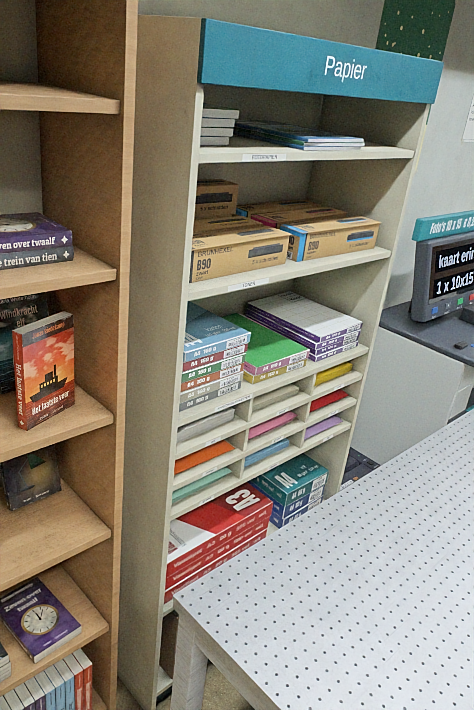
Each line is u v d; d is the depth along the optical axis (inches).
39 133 48.49
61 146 46.56
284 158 49.89
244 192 67.07
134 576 66.04
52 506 58.11
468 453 66.82
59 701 61.92
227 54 41.10
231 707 74.34
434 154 92.58
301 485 77.26
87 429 49.04
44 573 66.83
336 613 44.90
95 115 42.14
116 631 62.49
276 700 38.19
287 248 58.05
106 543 57.69
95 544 55.36
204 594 45.13
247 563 48.41
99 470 55.07
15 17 43.89
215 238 52.79
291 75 45.93
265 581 46.93
